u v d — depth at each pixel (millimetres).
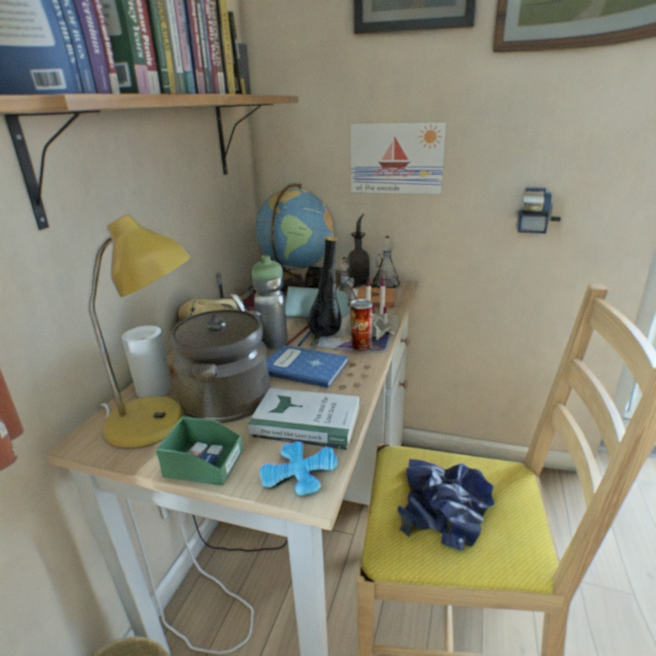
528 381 1669
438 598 914
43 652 944
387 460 1204
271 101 1200
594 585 1335
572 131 1297
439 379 1772
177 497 823
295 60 1429
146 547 1237
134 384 988
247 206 1600
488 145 1378
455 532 973
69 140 871
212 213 1390
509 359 1654
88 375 984
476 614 1274
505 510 1041
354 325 1122
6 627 858
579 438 951
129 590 1013
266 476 739
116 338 1054
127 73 772
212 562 1458
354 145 1489
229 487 753
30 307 830
